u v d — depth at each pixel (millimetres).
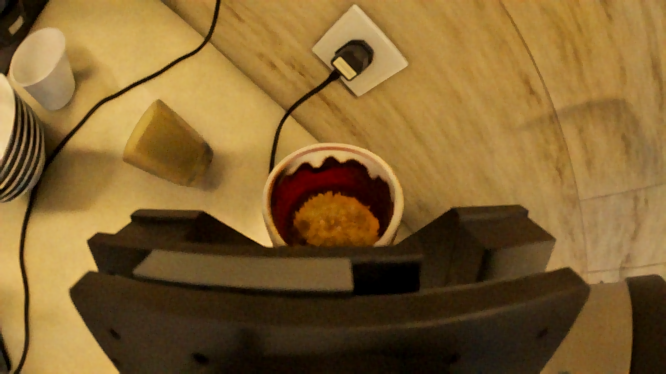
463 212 65
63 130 218
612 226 242
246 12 288
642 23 80
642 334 70
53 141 208
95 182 242
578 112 184
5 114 115
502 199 341
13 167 118
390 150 385
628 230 224
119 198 260
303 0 247
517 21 162
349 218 197
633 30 91
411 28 224
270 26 295
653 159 143
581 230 287
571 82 169
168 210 67
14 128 112
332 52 281
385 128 354
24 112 127
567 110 192
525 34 167
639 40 91
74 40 224
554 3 129
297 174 173
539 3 138
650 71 99
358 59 245
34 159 151
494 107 244
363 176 179
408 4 204
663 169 137
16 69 126
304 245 184
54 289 184
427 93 277
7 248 147
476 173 332
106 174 253
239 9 288
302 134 429
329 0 235
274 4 264
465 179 352
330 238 191
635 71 112
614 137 170
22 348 127
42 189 194
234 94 371
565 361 109
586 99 169
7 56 142
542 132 229
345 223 196
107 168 254
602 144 186
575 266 351
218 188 338
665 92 95
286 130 413
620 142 167
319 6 246
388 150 387
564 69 165
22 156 133
